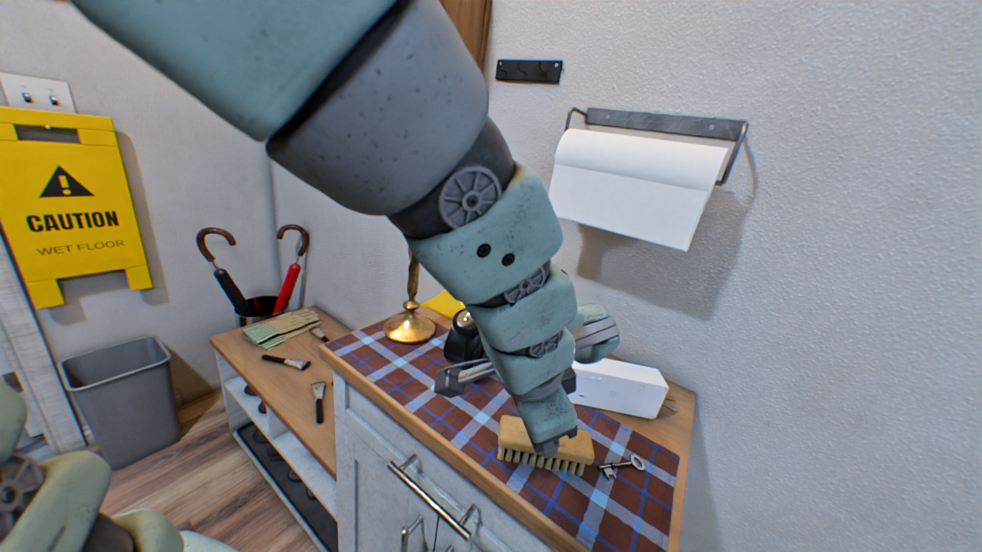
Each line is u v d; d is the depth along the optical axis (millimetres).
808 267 522
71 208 991
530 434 299
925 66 416
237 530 1059
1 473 137
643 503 420
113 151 1023
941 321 456
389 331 664
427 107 113
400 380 558
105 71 995
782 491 611
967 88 402
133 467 1183
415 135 115
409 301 667
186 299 1348
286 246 1526
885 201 461
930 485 497
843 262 498
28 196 921
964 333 446
